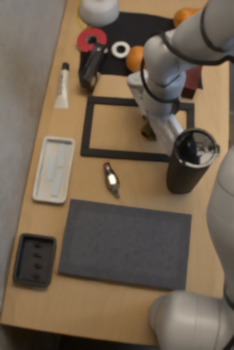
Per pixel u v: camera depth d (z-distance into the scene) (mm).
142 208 806
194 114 895
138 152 865
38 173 841
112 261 770
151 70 593
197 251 794
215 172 853
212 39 400
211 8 384
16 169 782
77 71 955
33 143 889
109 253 776
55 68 961
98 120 906
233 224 362
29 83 803
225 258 390
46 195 842
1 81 642
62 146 877
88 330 746
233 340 409
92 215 805
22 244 789
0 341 776
